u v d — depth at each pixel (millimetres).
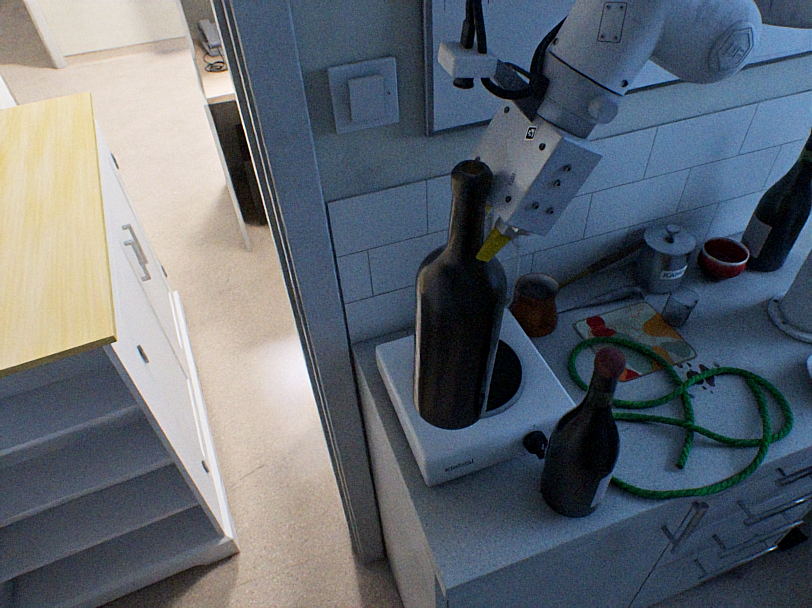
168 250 2721
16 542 1421
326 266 886
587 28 449
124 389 1217
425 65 729
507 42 743
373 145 792
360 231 873
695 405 908
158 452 1345
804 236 1312
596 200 1000
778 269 1123
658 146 966
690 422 874
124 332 1211
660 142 961
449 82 752
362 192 835
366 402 1044
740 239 1193
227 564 1662
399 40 709
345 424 1170
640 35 441
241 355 2231
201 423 1899
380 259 922
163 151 3400
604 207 1018
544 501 806
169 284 2339
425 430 815
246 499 1803
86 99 1756
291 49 661
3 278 1164
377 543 1579
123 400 1196
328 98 727
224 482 1848
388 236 897
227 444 1948
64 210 1330
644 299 1064
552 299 978
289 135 728
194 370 2076
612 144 928
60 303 1103
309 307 930
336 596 1586
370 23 684
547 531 776
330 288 918
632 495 807
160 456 1337
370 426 1093
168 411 1399
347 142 775
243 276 2564
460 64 435
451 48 445
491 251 562
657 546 1074
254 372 2168
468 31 438
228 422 2012
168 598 1602
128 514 1461
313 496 1800
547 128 483
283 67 671
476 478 835
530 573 927
